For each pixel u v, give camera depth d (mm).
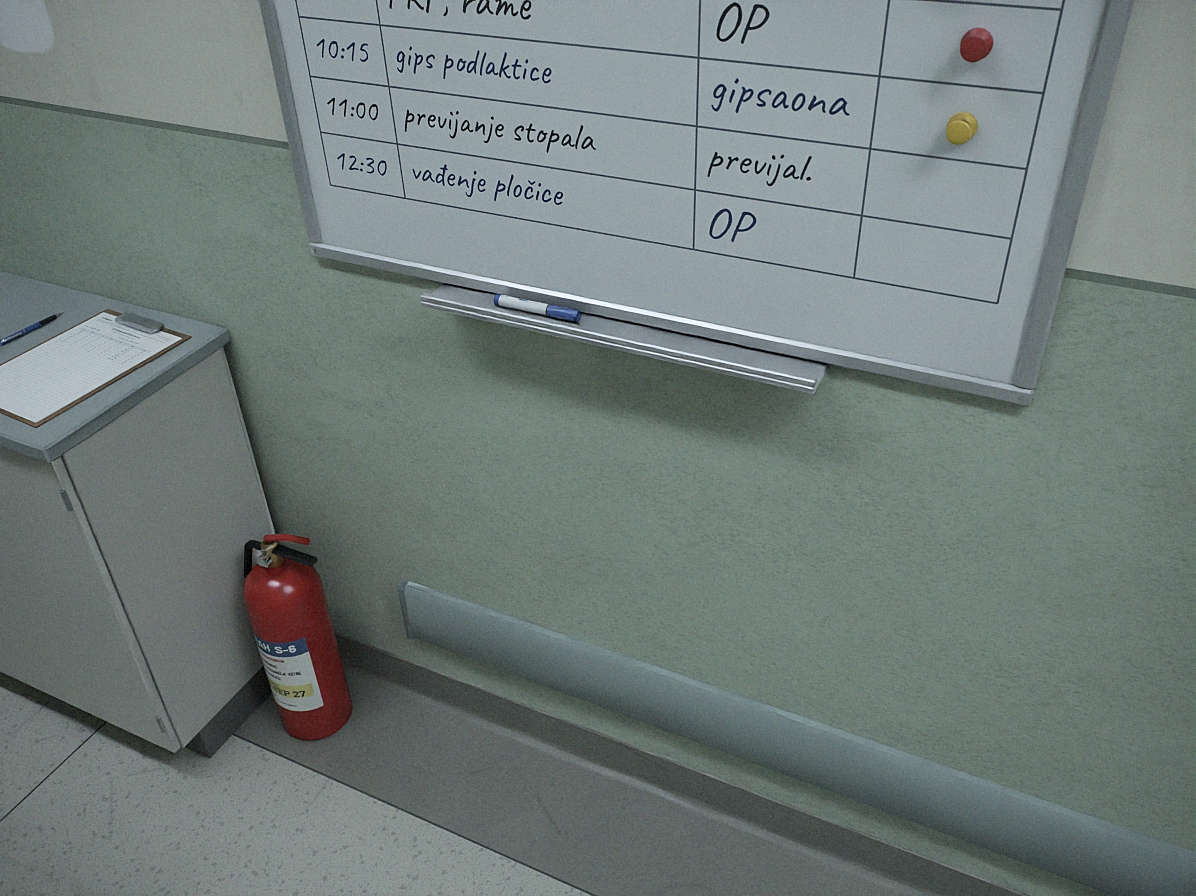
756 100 1214
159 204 1793
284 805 2063
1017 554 1397
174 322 1907
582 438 1643
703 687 1823
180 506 1896
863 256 1259
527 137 1381
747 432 1490
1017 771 1611
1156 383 1189
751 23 1169
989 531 1397
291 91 1518
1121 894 1623
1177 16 991
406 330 1689
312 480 2031
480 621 1997
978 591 1459
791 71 1178
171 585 1924
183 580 1949
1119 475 1270
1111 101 1055
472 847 1974
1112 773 1528
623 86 1280
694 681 1835
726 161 1272
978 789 1645
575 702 2038
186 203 1761
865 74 1143
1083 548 1347
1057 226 1131
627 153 1327
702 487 1585
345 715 2209
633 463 1623
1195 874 1533
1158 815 1532
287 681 2077
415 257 1586
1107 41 1016
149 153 1735
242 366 1934
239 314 1857
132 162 1766
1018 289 1196
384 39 1399
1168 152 1057
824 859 1928
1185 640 1353
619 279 1439
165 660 1956
